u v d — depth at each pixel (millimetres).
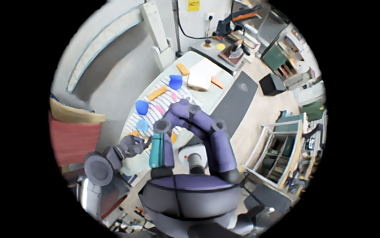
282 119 1061
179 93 451
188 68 478
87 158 52
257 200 446
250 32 660
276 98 1395
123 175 985
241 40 376
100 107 353
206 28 573
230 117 1327
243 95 1389
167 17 262
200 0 191
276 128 1145
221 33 604
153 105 441
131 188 1108
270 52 1091
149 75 598
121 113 586
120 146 135
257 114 1336
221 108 1351
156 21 183
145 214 948
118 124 621
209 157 56
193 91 453
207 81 420
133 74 456
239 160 1212
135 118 431
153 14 141
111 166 89
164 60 428
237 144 1260
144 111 394
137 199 1054
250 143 1254
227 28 568
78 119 144
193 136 1288
